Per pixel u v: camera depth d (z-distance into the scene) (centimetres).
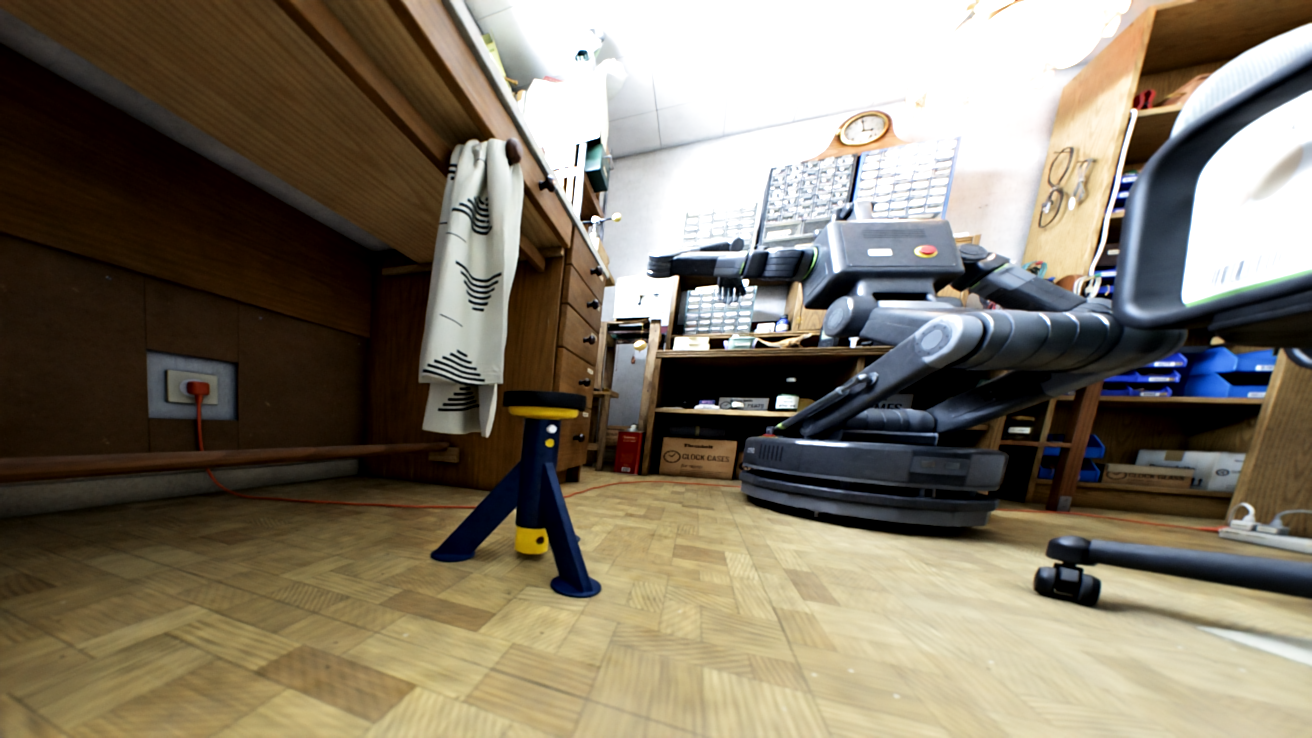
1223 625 43.5
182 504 71.9
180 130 65.8
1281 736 26.2
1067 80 147.9
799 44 144.4
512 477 51.3
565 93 148.2
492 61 51.5
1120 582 56.4
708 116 179.4
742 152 188.7
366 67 42.0
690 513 88.3
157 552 48.0
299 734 22.1
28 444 58.5
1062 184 140.1
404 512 74.9
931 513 76.4
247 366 85.1
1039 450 134.8
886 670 31.4
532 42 149.1
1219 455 121.9
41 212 56.1
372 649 30.5
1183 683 31.8
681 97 170.0
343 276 102.7
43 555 45.2
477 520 51.7
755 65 153.5
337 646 30.6
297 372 95.8
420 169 64.3
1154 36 125.3
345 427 111.0
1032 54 114.9
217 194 75.1
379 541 56.8
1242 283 40.0
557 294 91.6
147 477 72.7
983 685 30.1
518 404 46.3
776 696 27.5
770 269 106.2
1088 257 127.0
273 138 58.8
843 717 25.8
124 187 63.5
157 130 66.1
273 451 61.7
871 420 91.1
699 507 96.0
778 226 164.9
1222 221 42.5
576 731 23.4
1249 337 39.8
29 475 38.9
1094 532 91.5
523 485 50.4
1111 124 124.8
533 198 70.3
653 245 207.0
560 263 90.7
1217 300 34.8
